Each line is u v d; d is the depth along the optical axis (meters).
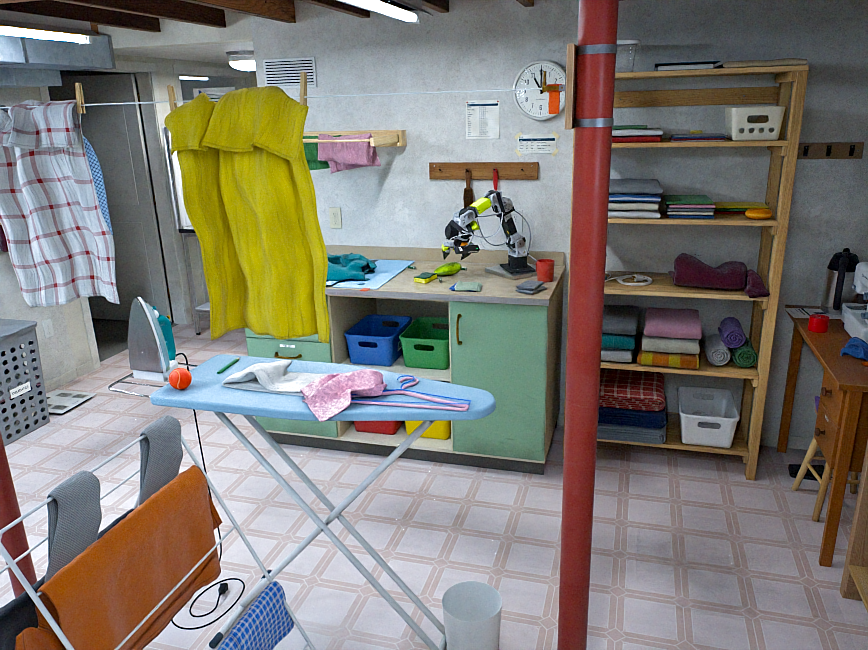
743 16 2.967
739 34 2.991
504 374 3.110
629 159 3.273
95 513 1.539
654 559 2.662
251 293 1.761
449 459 3.409
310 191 1.618
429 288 3.142
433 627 2.349
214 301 1.787
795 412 3.413
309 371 2.192
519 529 2.874
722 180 3.187
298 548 2.288
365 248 3.775
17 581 2.324
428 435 3.442
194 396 2.026
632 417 3.240
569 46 1.330
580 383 1.541
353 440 3.475
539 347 3.024
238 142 1.607
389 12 2.556
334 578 2.608
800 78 2.651
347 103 3.576
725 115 3.026
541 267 3.165
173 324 5.810
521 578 2.578
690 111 3.137
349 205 3.746
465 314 3.075
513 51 3.272
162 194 5.478
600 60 1.331
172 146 1.630
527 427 3.158
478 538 2.823
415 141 3.536
